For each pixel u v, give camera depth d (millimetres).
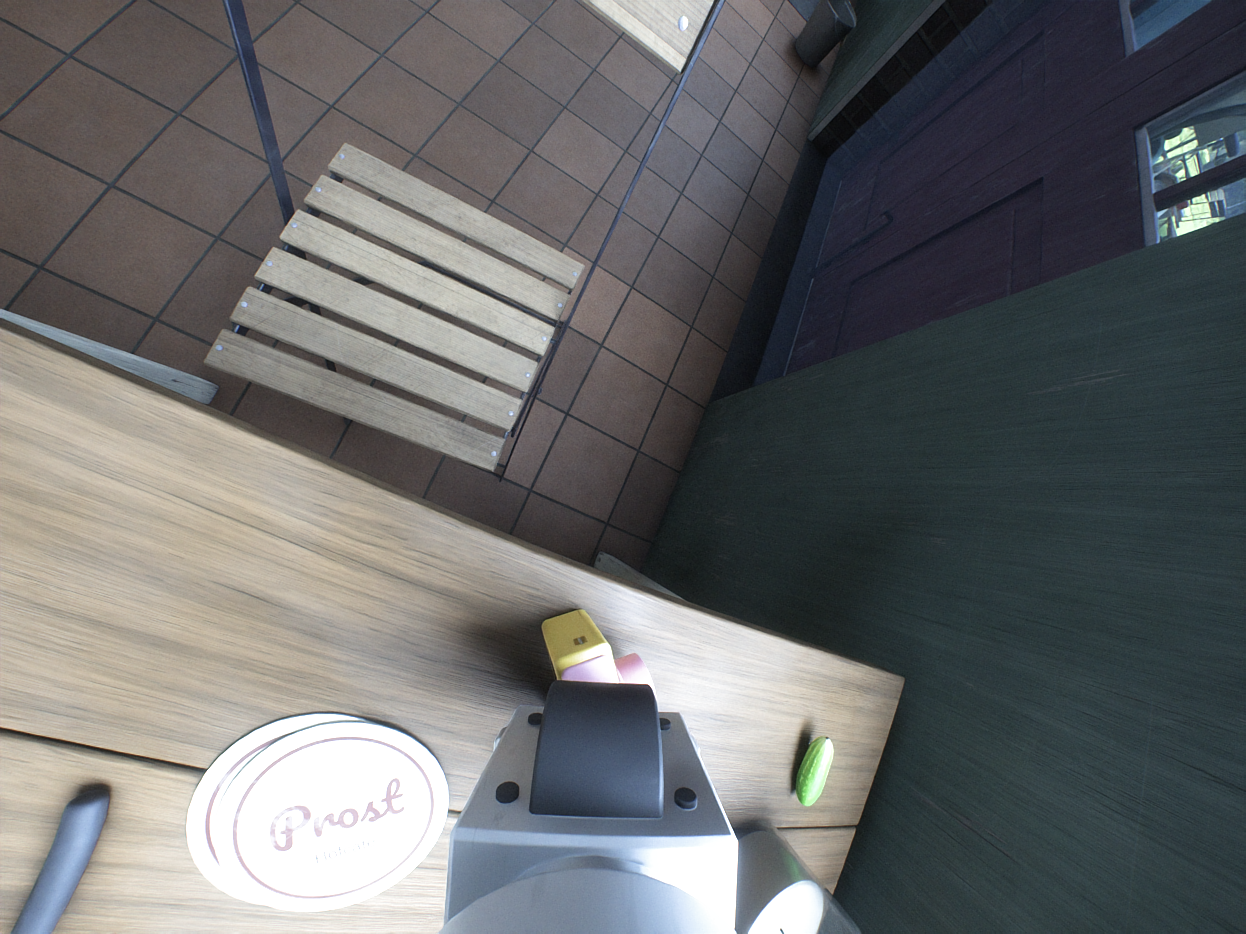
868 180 1225
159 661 116
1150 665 199
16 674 99
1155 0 536
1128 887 169
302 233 366
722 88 1187
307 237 368
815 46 1315
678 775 88
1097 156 535
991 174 736
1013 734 245
